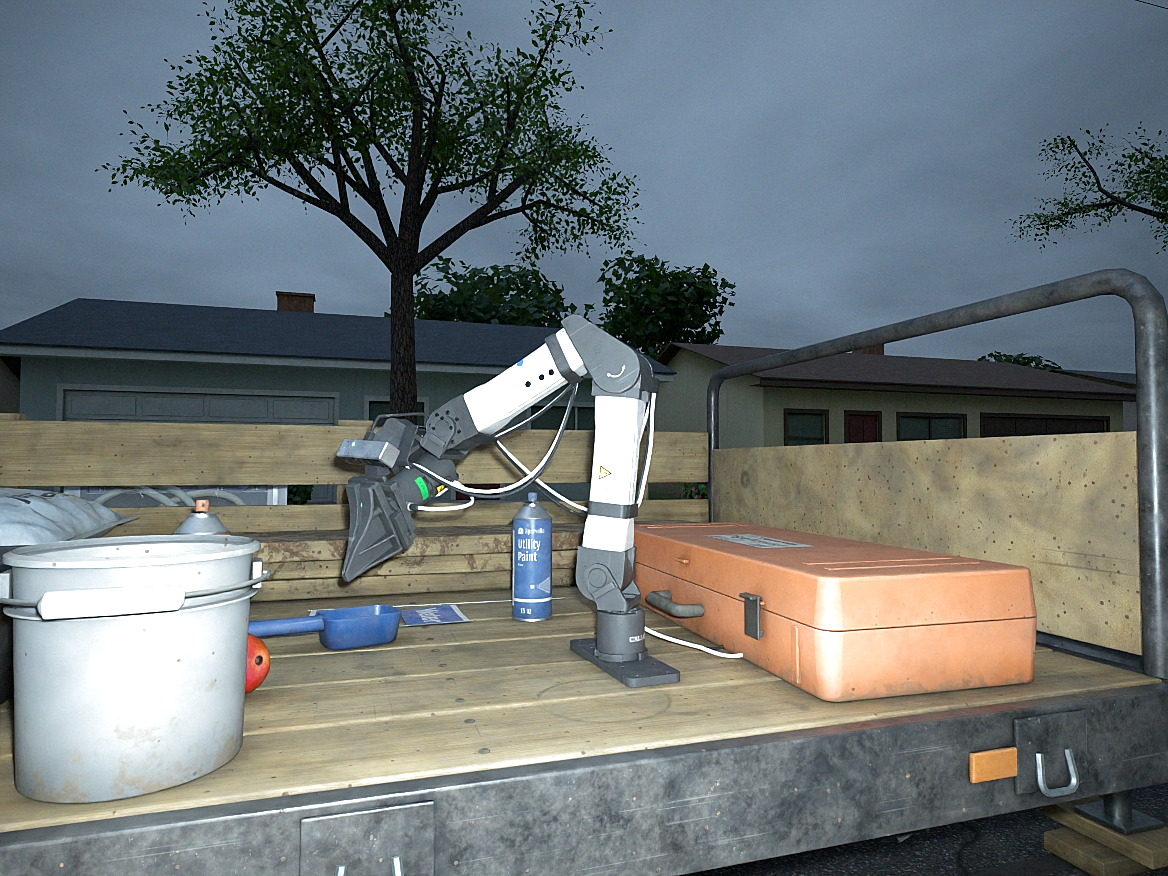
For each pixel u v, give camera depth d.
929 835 1.711
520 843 0.599
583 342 0.920
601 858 0.620
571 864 0.611
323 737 0.682
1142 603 0.899
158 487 2.192
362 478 0.949
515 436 1.795
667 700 0.791
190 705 0.583
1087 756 0.795
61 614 0.509
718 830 0.655
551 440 1.823
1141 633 0.903
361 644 1.008
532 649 1.012
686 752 0.652
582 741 0.673
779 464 1.660
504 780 0.597
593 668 0.913
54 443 1.494
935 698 0.800
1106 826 1.598
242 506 1.600
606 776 0.623
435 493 1.005
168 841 0.520
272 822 0.541
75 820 0.527
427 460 1.006
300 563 1.382
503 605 1.322
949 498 1.191
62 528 1.197
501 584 1.501
